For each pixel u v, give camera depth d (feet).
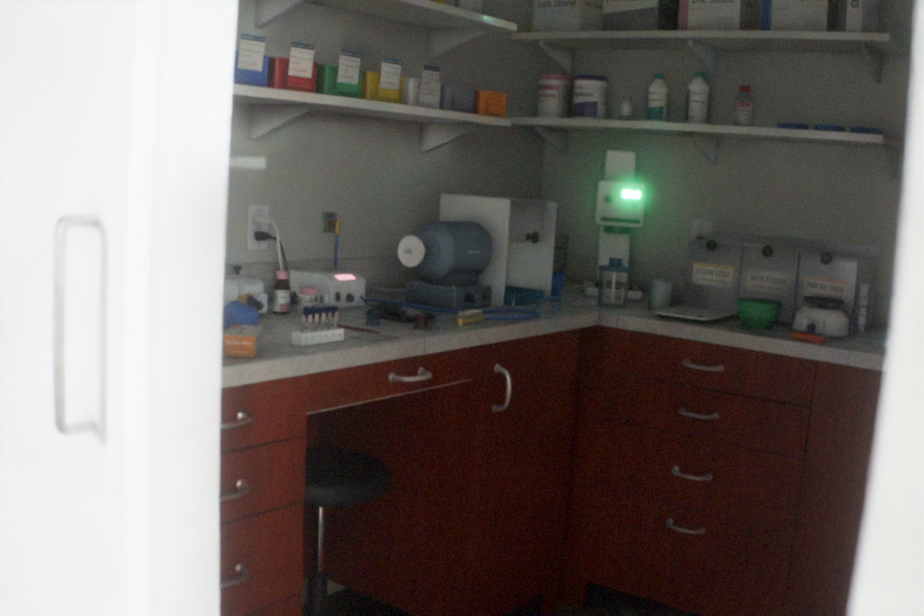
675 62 10.782
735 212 10.516
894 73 9.373
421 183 10.147
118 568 4.125
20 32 4.328
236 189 8.241
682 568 9.085
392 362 7.161
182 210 4.237
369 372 6.977
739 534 8.727
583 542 9.814
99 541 4.196
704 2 9.810
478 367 8.019
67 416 4.266
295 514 6.561
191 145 4.226
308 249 9.007
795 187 10.097
